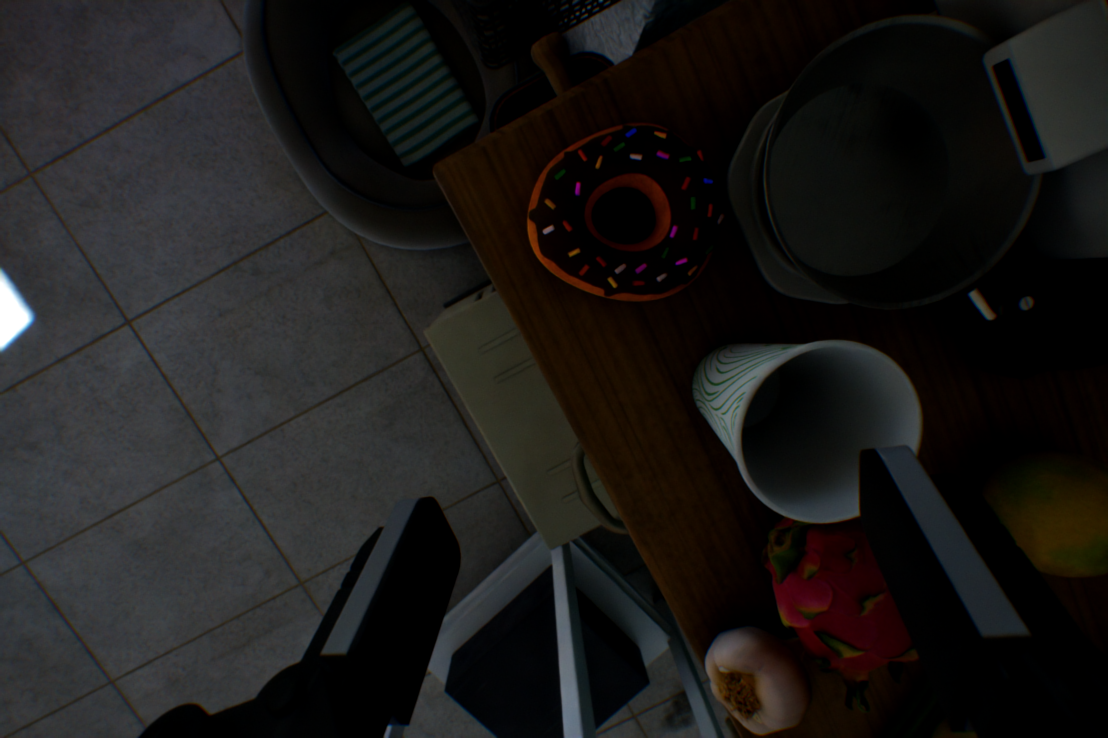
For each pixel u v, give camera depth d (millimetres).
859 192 309
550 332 330
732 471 346
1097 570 293
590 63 454
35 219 1089
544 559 1065
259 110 1069
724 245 325
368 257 1118
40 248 1098
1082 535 287
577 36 863
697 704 924
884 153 306
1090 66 235
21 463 1163
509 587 1072
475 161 314
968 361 339
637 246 299
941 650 74
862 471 99
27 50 1043
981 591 69
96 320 1122
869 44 270
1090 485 291
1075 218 283
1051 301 306
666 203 289
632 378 336
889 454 92
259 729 79
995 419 345
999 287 307
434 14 992
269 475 1180
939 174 309
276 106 947
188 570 1208
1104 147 243
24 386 1138
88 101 1059
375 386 1157
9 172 1075
